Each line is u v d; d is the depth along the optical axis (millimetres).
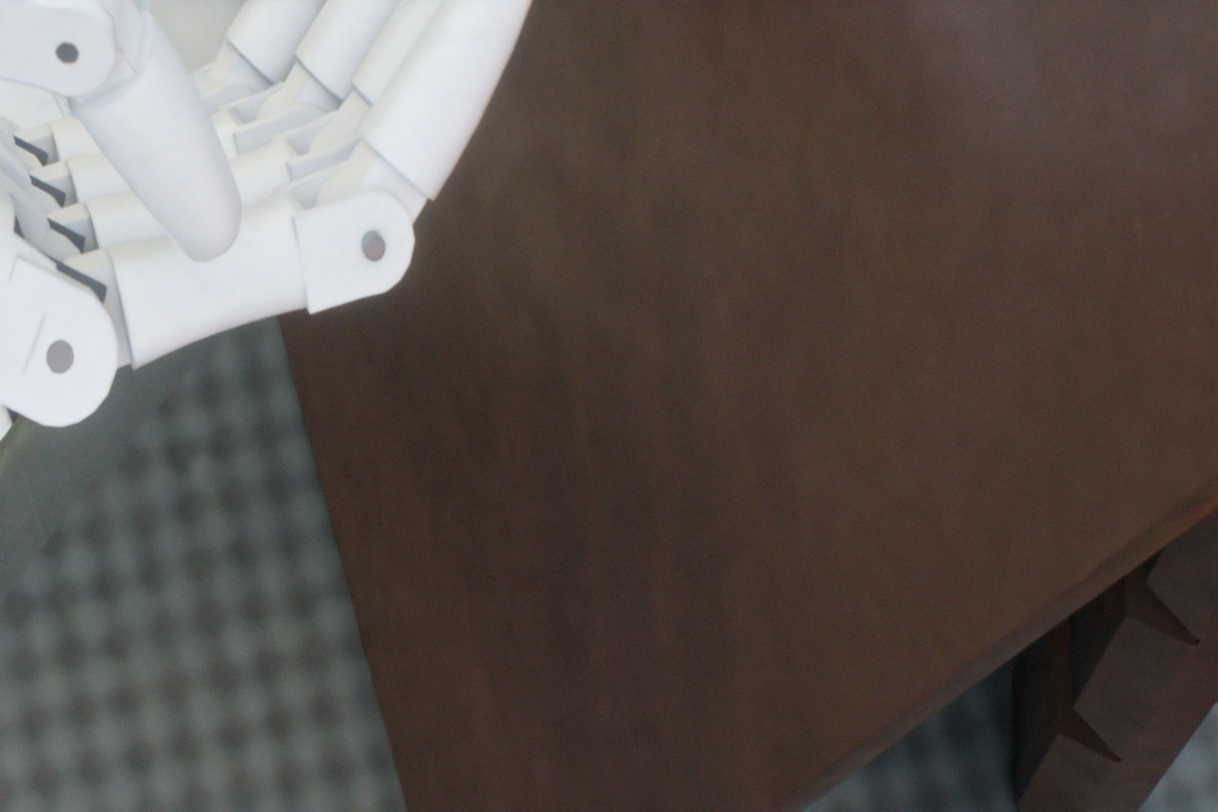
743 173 359
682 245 377
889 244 329
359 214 352
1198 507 289
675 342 382
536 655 440
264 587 515
